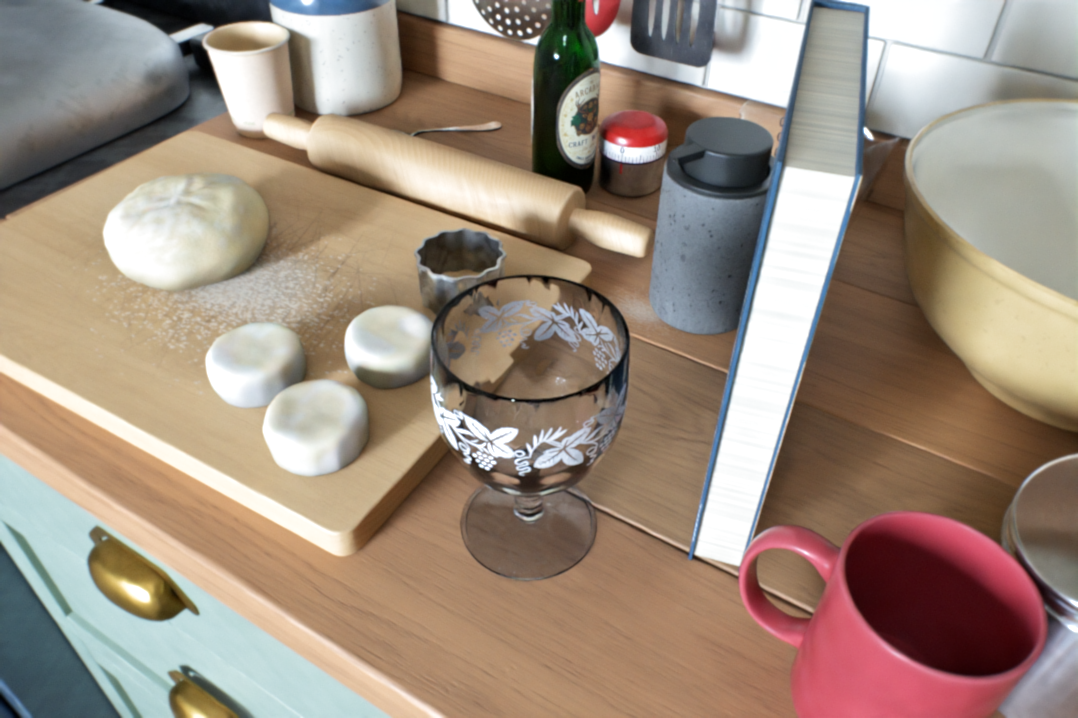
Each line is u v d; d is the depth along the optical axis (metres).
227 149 0.769
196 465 0.487
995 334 0.477
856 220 0.735
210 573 0.459
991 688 0.314
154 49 0.856
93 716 1.045
